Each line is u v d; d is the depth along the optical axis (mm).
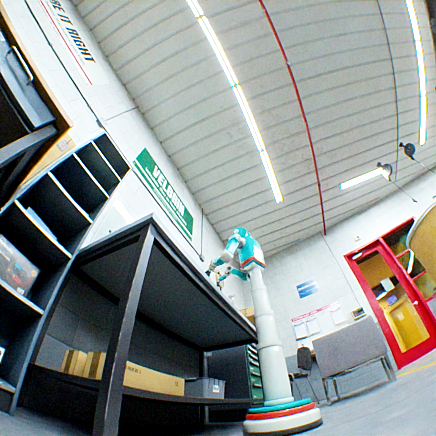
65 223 973
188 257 1036
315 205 4338
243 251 1584
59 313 859
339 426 433
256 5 1935
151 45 2290
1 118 385
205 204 4236
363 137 3288
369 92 2695
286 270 4732
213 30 2214
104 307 1189
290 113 3083
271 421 585
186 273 1022
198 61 2519
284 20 2070
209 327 1618
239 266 5587
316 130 3262
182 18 2060
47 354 675
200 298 1283
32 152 553
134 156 2341
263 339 1018
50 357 681
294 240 5039
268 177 3836
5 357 450
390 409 358
